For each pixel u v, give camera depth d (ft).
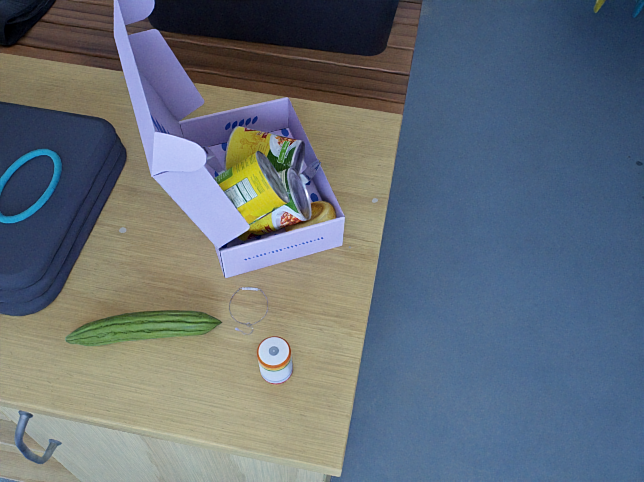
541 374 5.764
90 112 3.421
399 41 4.094
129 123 3.380
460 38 8.571
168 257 2.890
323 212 2.841
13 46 3.978
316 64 3.944
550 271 6.417
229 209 2.473
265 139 2.997
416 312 6.107
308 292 2.799
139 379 2.547
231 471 3.042
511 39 8.583
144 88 2.693
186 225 2.997
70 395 2.502
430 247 6.555
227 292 2.790
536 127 7.613
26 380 2.534
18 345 2.621
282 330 2.688
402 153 7.316
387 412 5.525
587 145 7.457
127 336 2.553
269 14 3.819
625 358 5.876
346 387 2.547
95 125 3.040
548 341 5.959
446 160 7.268
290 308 2.751
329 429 2.446
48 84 3.542
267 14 3.821
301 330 2.690
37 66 3.628
